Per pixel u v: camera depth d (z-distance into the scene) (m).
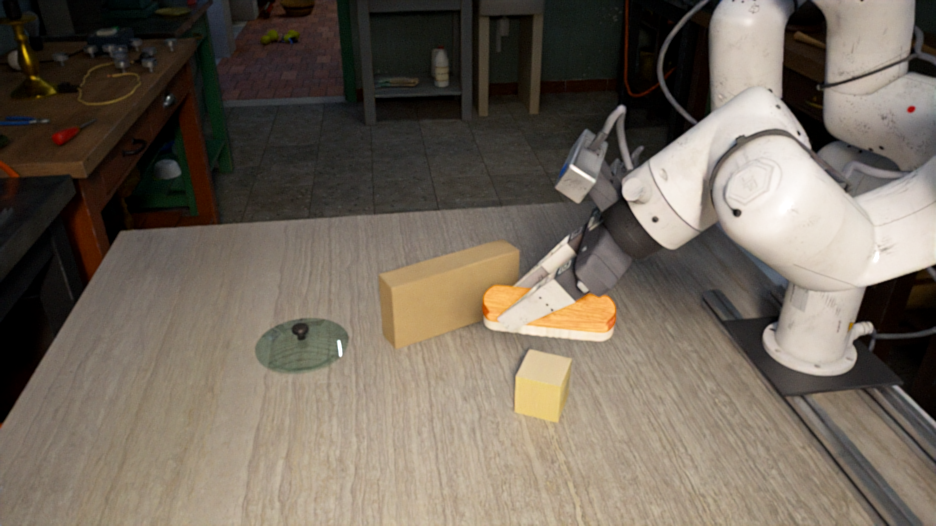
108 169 1.786
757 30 0.823
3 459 0.913
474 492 0.862
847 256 0.508
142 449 0.927
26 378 1.962
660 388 1.030
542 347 1.117
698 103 3.259
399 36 4.667
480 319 1.178
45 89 1.970
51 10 2.646
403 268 1.106
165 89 2.317
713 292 1.209
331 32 6.778
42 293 1.505
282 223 1.503
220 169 3.720
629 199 0.572
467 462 0.905
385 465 0.901
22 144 1.639
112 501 0.852
